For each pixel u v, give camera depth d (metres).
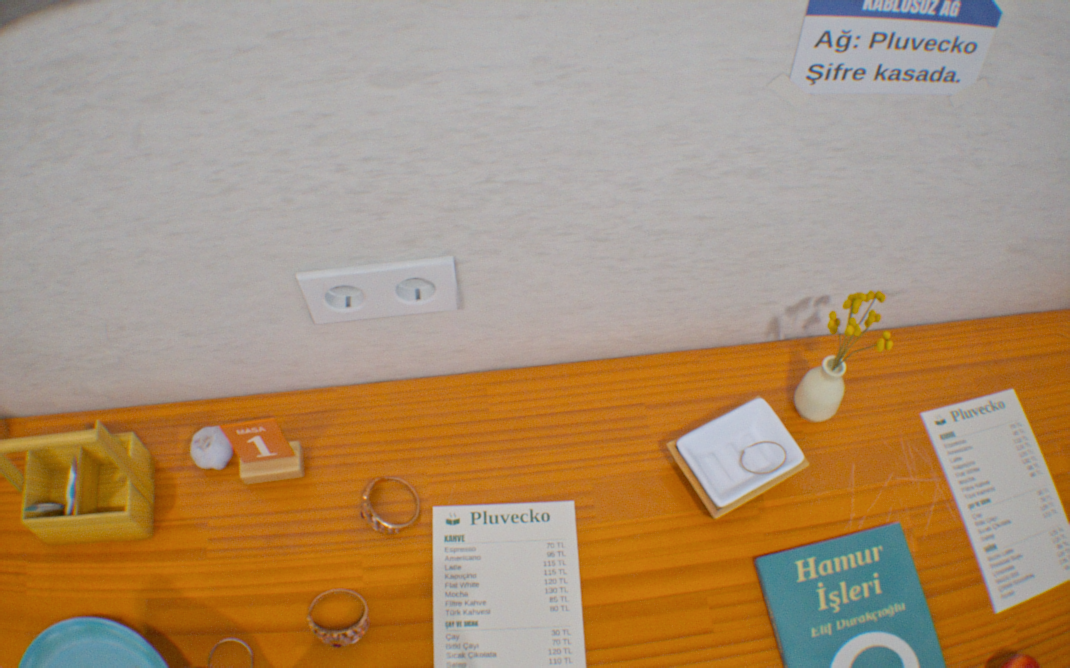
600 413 0.977
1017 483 0.920
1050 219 0.887
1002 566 0.866
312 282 0.822
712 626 0.846
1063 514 0.896
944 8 0.622
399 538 0.896
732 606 0.857
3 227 0.691
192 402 0.980
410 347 0.952
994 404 0.978
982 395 0.988
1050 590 0.848
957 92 0.706
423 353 0.966
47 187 0.664
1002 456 0.940
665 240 0.849
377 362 0.969
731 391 0.992
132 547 0.879
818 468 0.940
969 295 1.006
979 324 1.045
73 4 0.516
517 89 0.666
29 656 0.773
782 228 0.854
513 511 0.911
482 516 0.907
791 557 0.866
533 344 0.978
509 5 0.596
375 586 0.867
